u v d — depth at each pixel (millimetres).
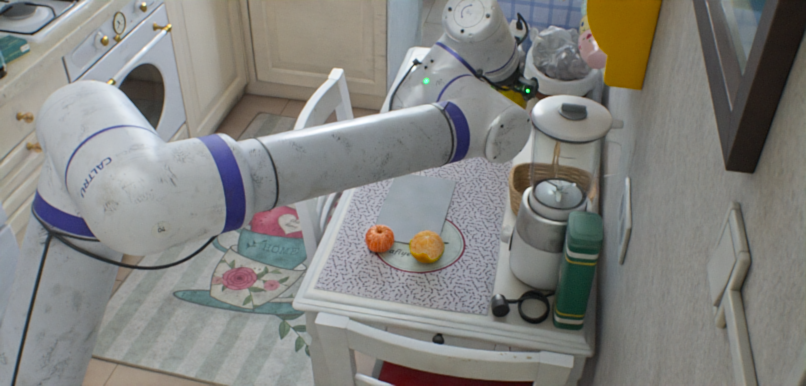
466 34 1282
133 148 933
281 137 1043
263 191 1005
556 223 1524
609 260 1616
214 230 979
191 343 2472
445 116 1175
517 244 1609
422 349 1278
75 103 1011
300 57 3466
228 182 958
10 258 1833
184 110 2988
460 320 1568
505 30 1327
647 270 1124
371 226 1784
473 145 1209
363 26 3318
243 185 970
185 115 3002
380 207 1840
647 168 1267
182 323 2537
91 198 905
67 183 962
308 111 1848
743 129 631
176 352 2441
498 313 1566
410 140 1132
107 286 1109
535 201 1543
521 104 1611
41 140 1032
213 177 949
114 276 1118
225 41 3265
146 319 2546
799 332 501
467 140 1196
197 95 3076
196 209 939
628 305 1260
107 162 916
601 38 1437
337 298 1602
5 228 1804
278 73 3538
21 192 2092
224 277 2712
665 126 1148
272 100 3665
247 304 2614
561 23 2456
